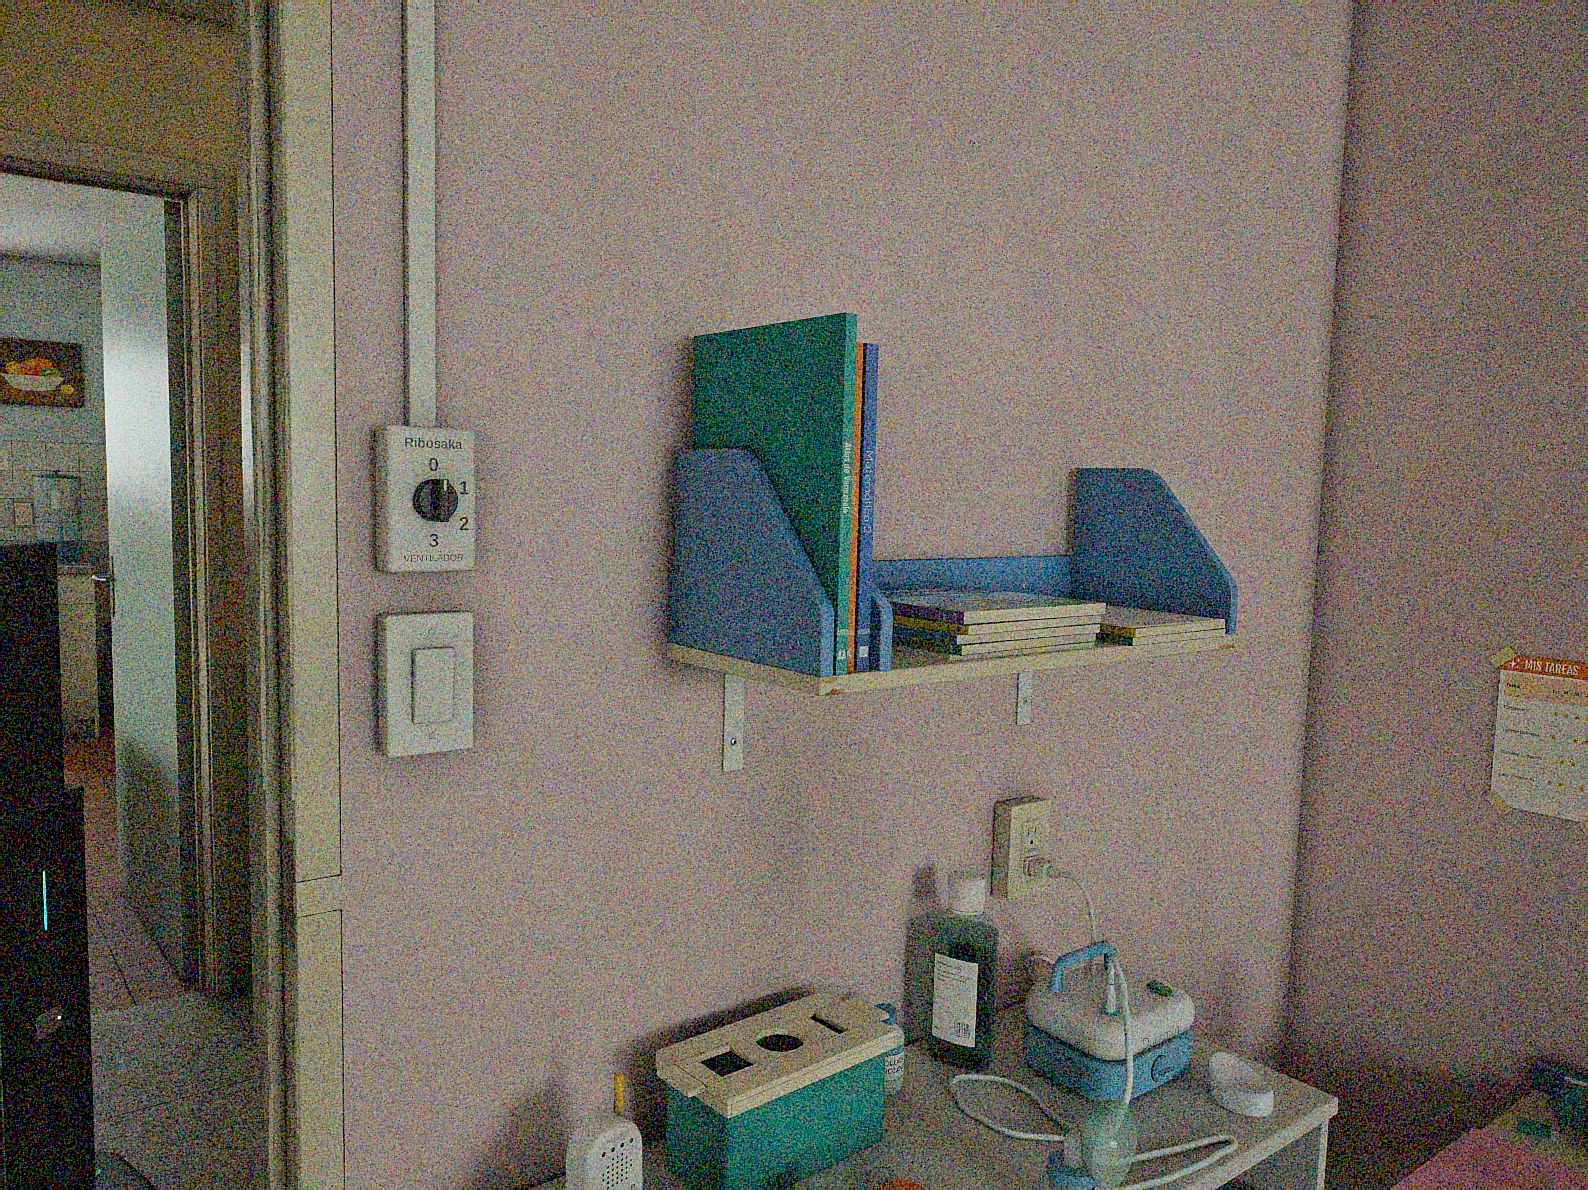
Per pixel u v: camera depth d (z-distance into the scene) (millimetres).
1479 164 1639
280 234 888
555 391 1020
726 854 1180
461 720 964
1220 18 1566
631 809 1106
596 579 1061
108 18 2682
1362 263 1774
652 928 1133
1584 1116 1474
